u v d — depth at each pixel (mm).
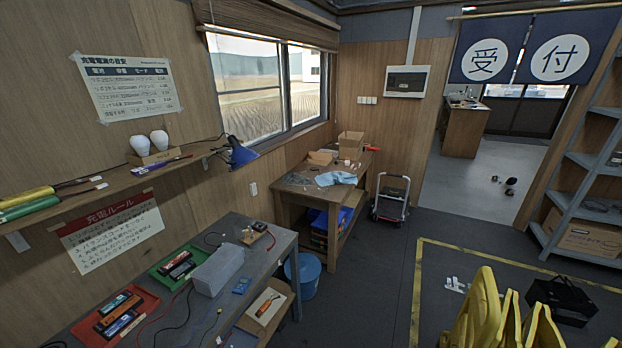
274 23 1374
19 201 575
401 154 2565
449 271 1875
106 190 649
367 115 2555
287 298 1343
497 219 2519
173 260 1001
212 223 1290
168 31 896
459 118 4057
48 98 643
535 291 1552
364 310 1576
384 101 2417
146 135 893
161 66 895
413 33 2056
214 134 1190
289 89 1841
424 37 2050
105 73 744
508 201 2860
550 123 5260
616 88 1677
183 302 849
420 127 2366
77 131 710
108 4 722
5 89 574
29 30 591
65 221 723
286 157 1909
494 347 788
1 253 617
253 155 993
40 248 683
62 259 733
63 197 593
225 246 993
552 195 1987
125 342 725
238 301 851
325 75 2459
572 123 1855
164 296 872
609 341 761
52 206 573
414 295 1677
